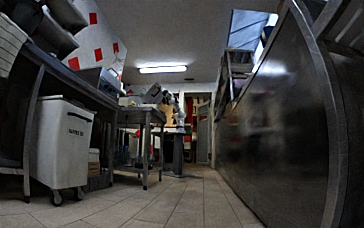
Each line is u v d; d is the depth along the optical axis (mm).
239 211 852
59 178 615
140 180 1942
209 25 2521
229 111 1871
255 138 879
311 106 349
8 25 306
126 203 963
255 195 763
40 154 616
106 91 1404
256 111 875
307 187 320
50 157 603
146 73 4338
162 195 1297
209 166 4725
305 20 228
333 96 181
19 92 907
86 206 736
